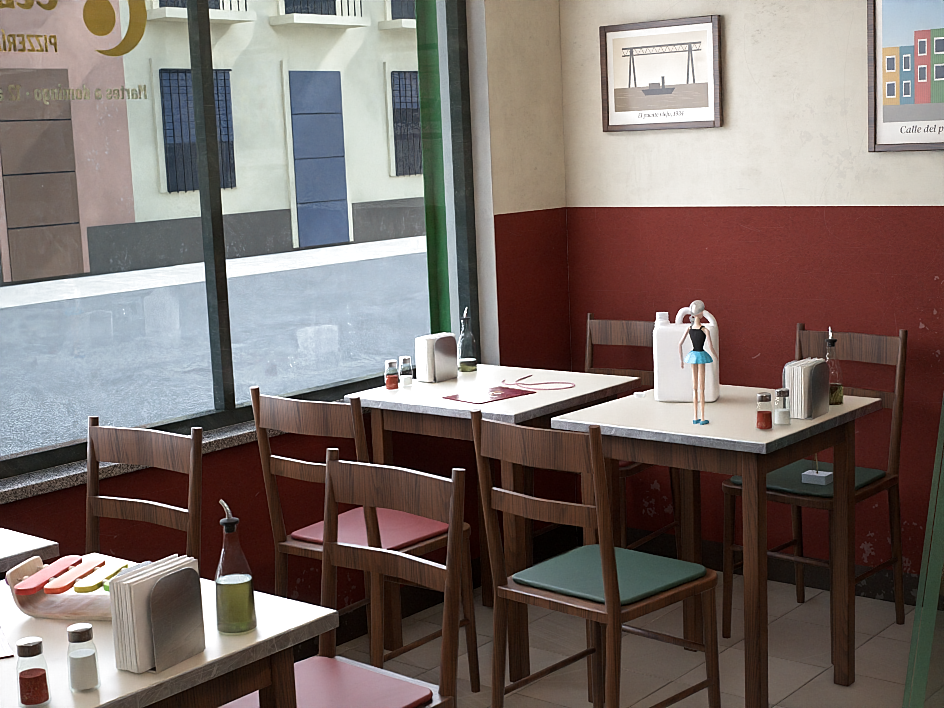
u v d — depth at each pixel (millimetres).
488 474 3141
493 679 3224
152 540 3629
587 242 4868
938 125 4015
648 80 4600
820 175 4288
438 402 3838
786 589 4500
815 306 4360
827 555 4453
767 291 4457
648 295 4741
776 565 4575
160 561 1996
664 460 3424
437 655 4061
